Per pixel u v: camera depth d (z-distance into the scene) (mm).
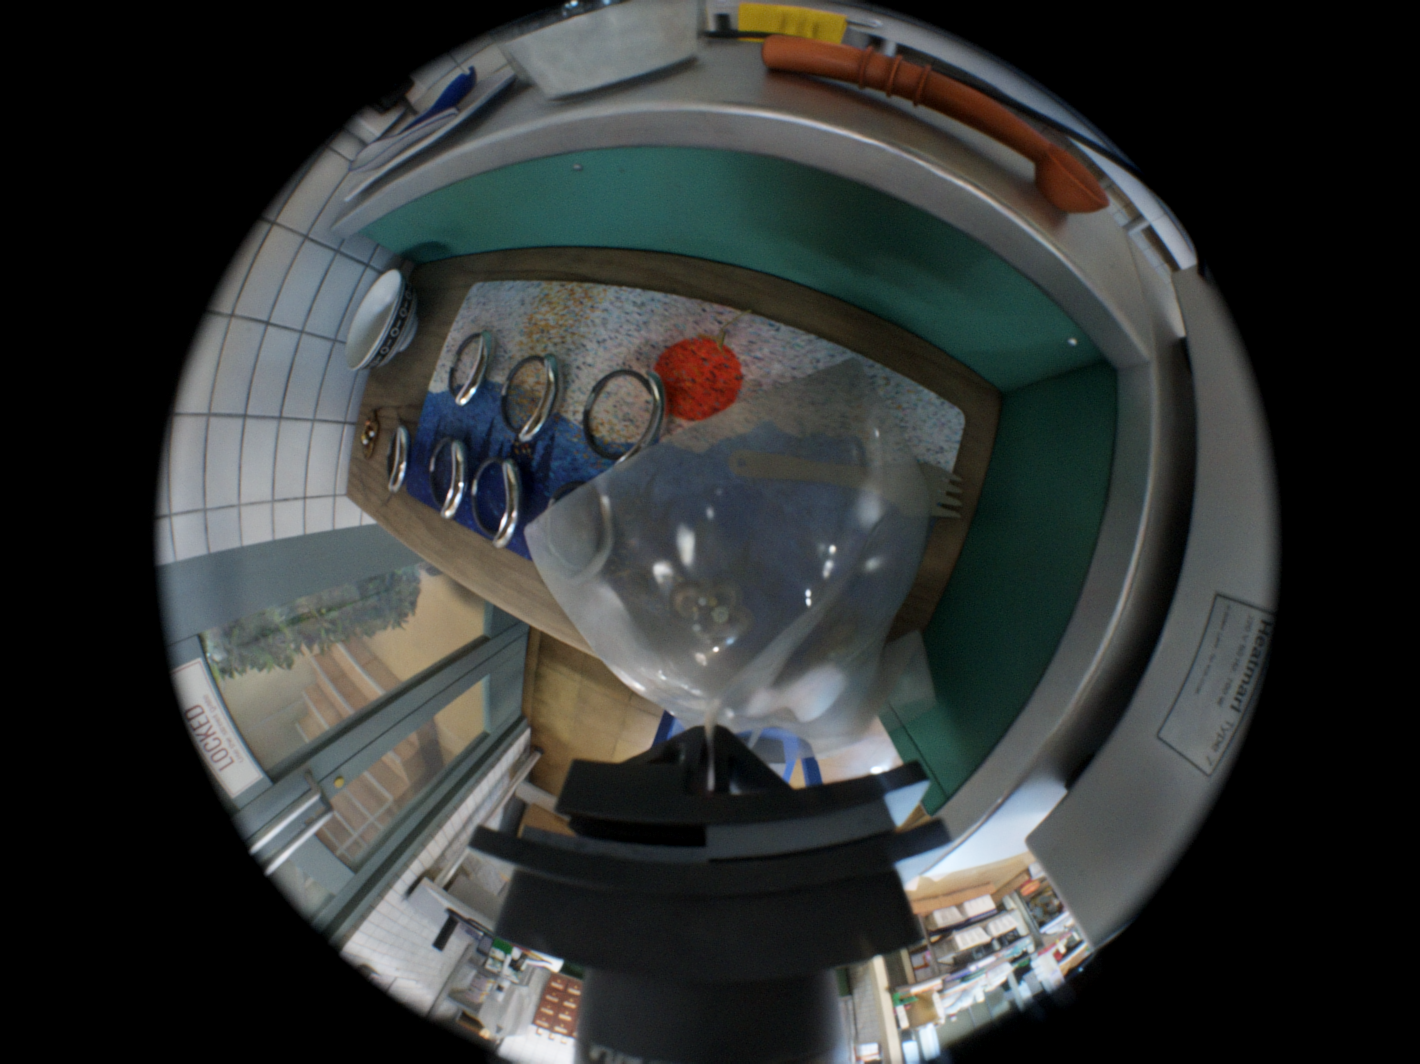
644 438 185
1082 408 102
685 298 185
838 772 1074
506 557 228
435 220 120
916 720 180
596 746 1133
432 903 322
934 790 129
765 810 53
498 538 203
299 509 176
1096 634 74
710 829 51
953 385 183
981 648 152
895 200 80
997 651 138
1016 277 81
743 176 96
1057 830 55
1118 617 65
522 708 1139
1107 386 80
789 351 187
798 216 117
